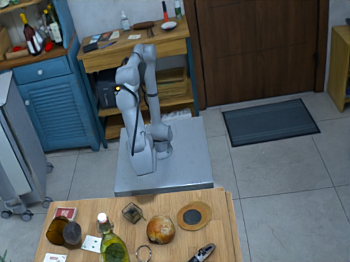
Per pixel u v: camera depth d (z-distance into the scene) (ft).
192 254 3.469
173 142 5.162
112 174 8.478
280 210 5.961
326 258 4.895
